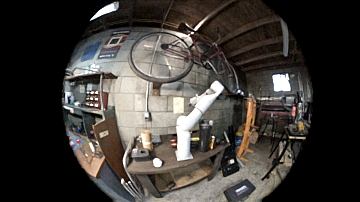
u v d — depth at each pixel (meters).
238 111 1.777
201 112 0.471
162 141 0.659
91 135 0.205
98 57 0.328
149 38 0.705
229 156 0.885
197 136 0.833
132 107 0.664
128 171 0.177
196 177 0.543
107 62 0.450
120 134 0.557
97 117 0.394
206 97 0.514
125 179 0.206
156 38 0.755
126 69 0.611
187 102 0.990
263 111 1.370
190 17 0.647
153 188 0.236
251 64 1.689
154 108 0.789
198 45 1.111
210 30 0.910
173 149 0.541
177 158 0.414
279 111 0.851
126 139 0.590
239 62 1.769
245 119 2.188
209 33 0.998
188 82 1.004
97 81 0.392
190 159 0.419
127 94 0.635
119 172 0.206
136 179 0.243
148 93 0.756
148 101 0.757
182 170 0.677
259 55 1.082
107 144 0.264
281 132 0.738
